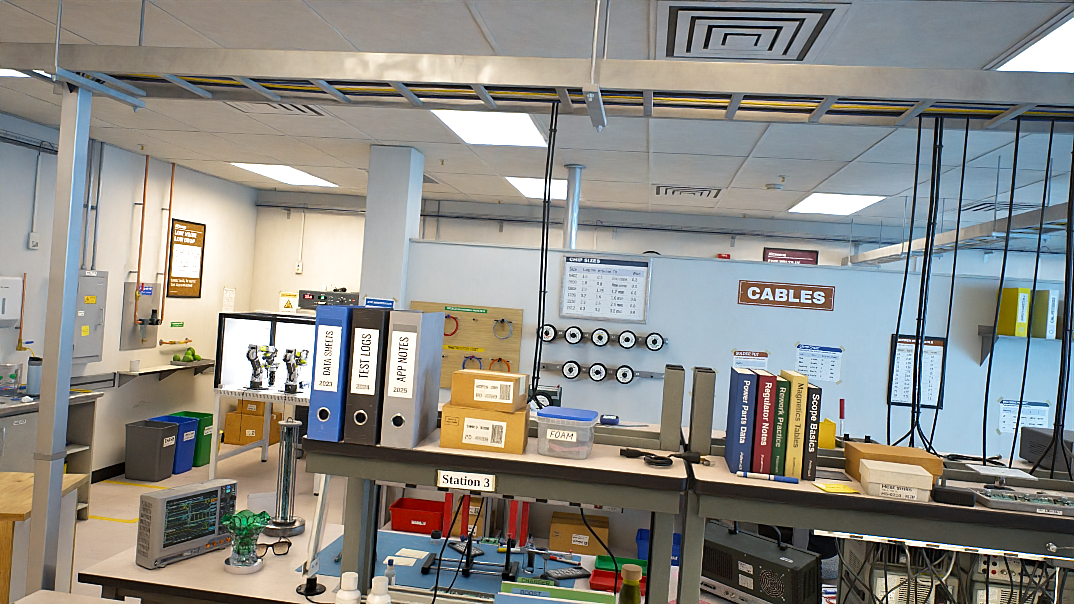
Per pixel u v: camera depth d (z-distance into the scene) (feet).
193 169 23.534
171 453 21.456
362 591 7.228
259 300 27.760
